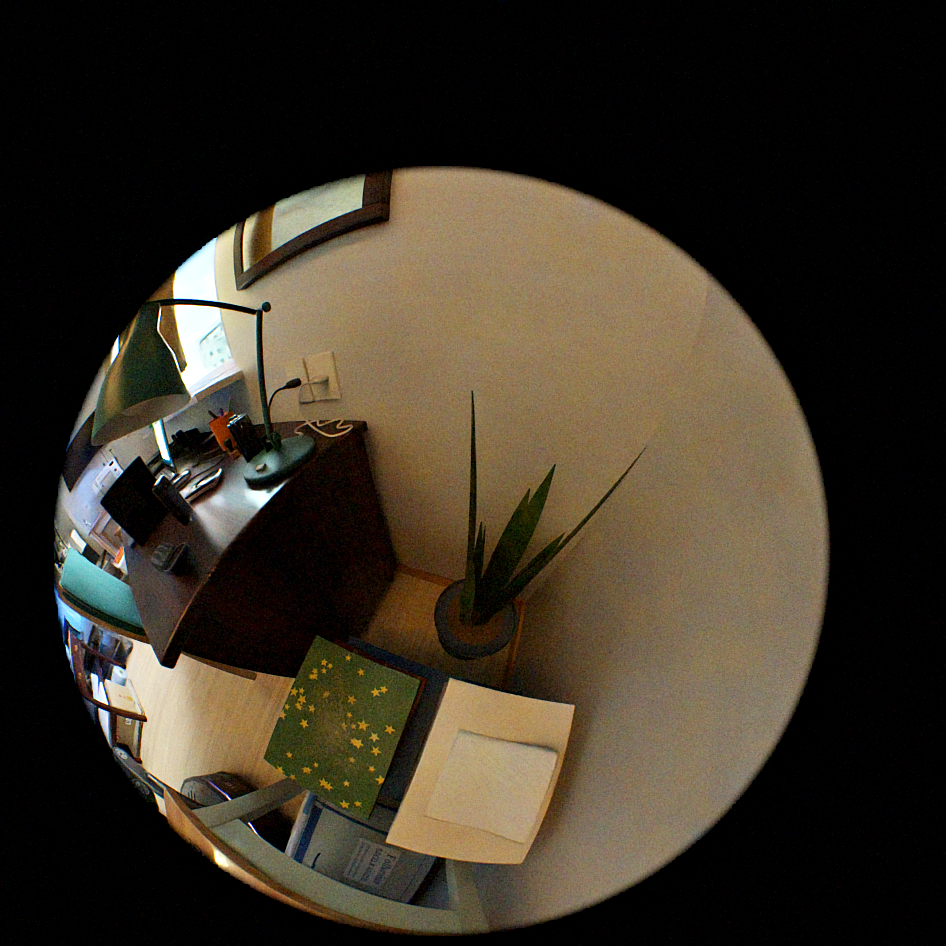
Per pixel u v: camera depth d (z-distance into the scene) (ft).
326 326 0.884
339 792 0.709
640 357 0.573
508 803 0.527
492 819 0.493
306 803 1.025
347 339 0.965
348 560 1.884
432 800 0.575
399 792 1.112
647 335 0.458
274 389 1.363
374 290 0.674
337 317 0.830
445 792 0.601
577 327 0.616
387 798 1.259
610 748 0.572
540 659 1.805
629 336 0.519
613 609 1.029
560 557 2.042
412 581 3.385
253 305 0.642
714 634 0.351
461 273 0.546
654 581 0.752
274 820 0.890
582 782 0.575
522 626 2.747
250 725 1.836
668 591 0.644
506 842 0.416
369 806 0.680
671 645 0.537
